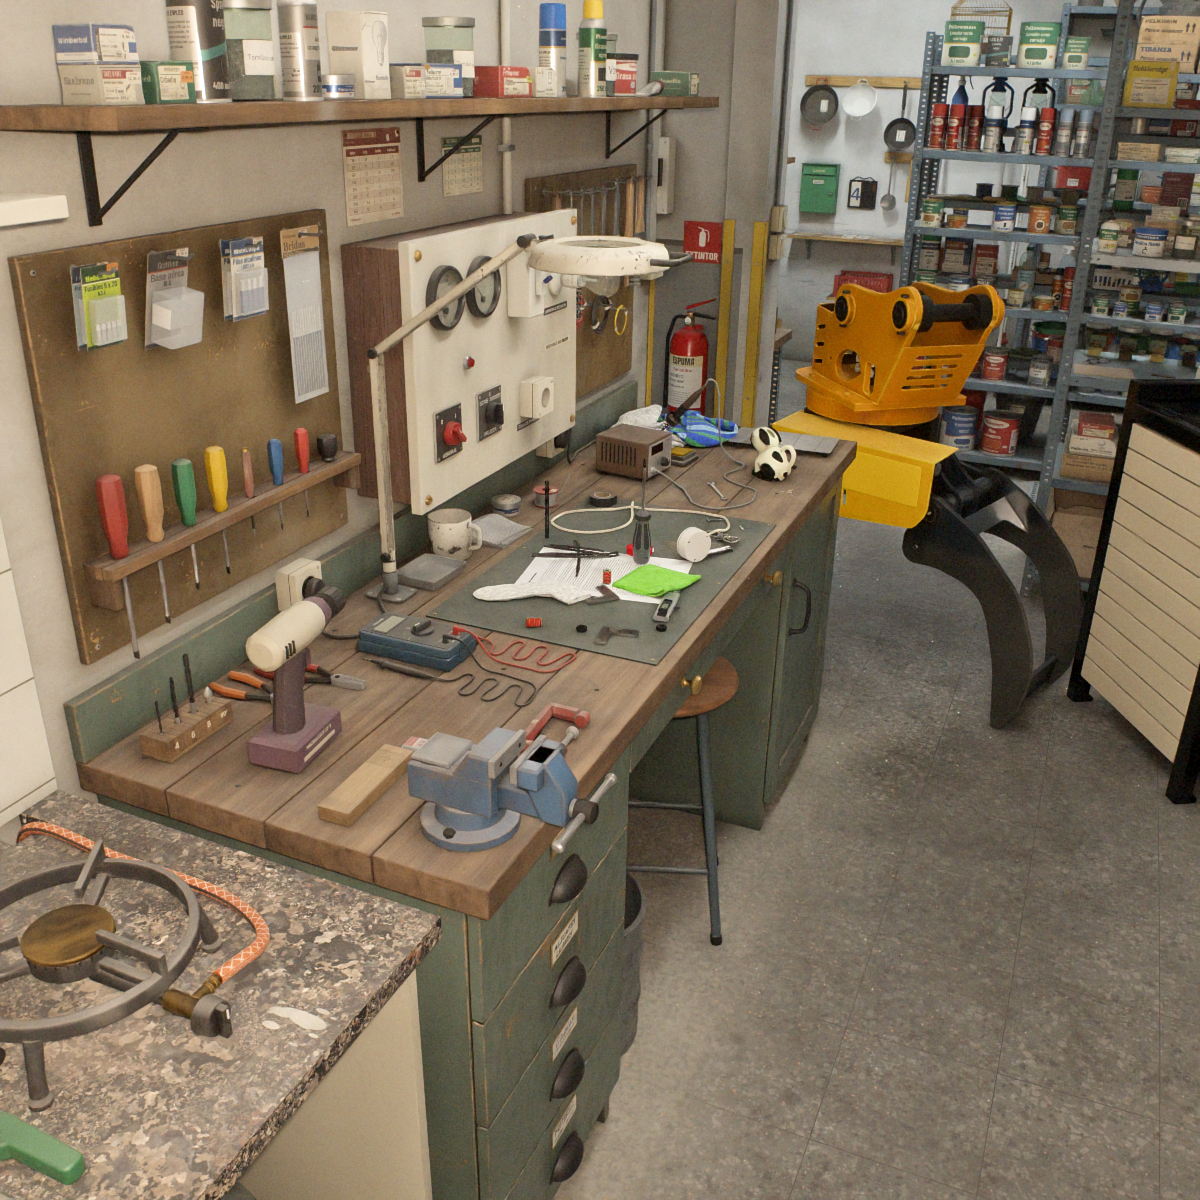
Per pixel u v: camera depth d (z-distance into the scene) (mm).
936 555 3382
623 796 1784
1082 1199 1949
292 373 1798
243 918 1287
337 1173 1542
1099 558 3390
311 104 1414
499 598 2025
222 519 1634
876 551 4703
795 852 2853
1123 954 2519
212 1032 1073
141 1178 974
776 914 2638
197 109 1242
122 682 1571
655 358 4569
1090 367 4052
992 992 2412
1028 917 2634
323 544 1983
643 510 2154
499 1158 1567
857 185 7315
